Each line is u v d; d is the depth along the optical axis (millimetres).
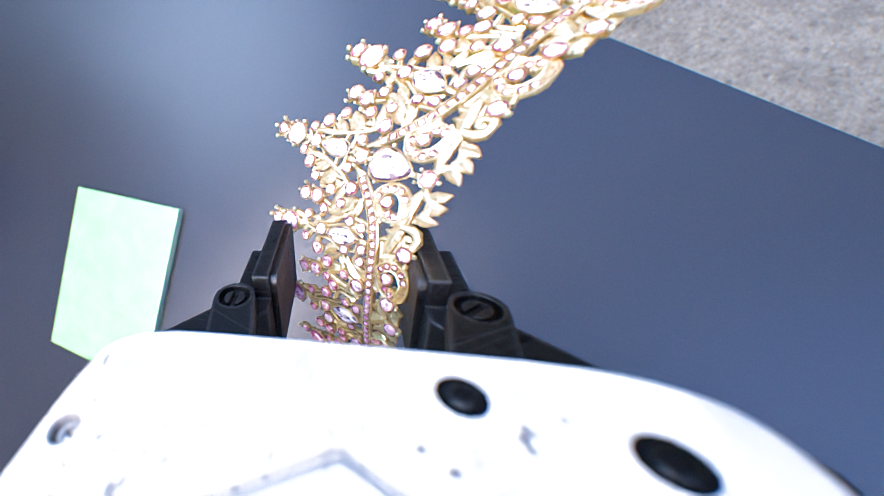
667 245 241
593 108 257
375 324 113
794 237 218
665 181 241
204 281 392
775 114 221
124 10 441
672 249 240
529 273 272
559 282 265
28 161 516
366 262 107
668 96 241
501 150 280
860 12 669
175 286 408
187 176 402
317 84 340
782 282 220
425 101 96
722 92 231
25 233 518
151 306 410
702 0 754
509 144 278
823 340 213
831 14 683
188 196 401
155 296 408
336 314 124
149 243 412
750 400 225
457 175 87
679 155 239
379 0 317
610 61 253
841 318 210
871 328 206
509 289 277
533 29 87
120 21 444
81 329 457
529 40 84
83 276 456
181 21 406
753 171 225
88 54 466
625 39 805
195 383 53
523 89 81
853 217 209
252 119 369
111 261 436
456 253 292
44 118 502
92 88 463
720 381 231
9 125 534
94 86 462
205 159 392
